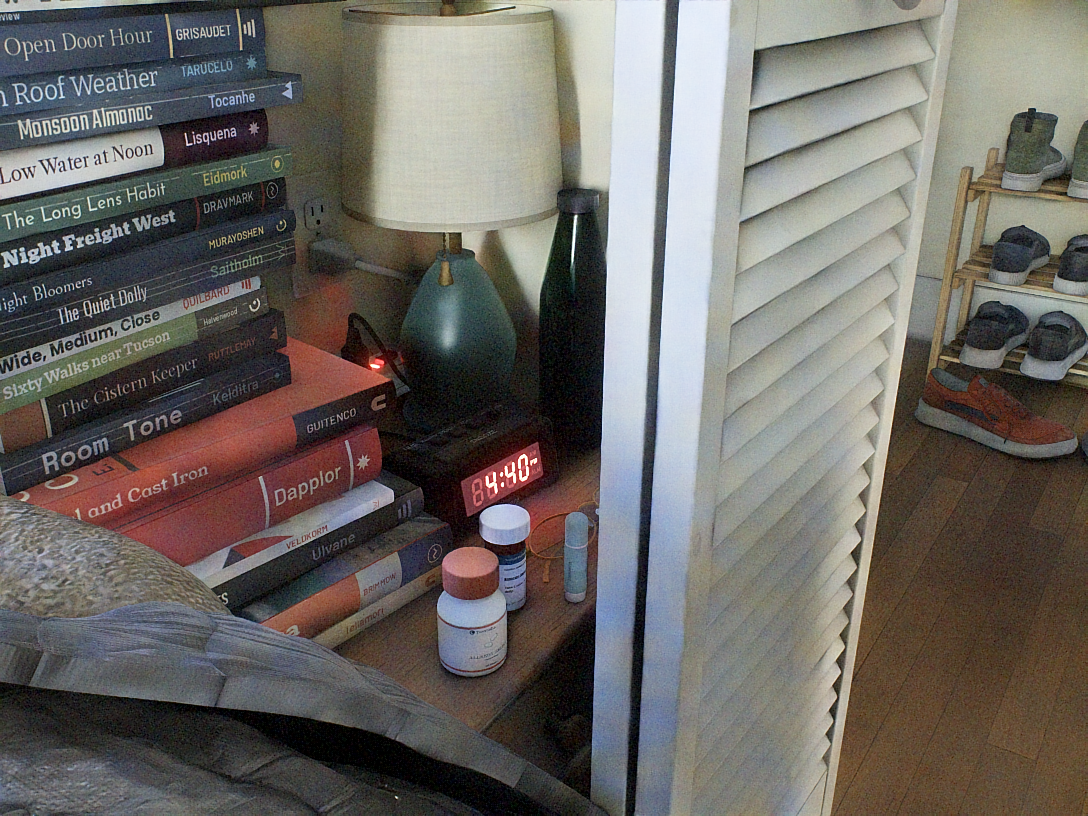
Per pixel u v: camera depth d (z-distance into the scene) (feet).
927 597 5.073
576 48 3.099
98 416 2.073
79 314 1.961
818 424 2.573
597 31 3.044
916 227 2.723
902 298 2.779
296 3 2.119
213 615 0.912
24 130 1.736
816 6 1.881
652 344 1.923
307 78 3.181
